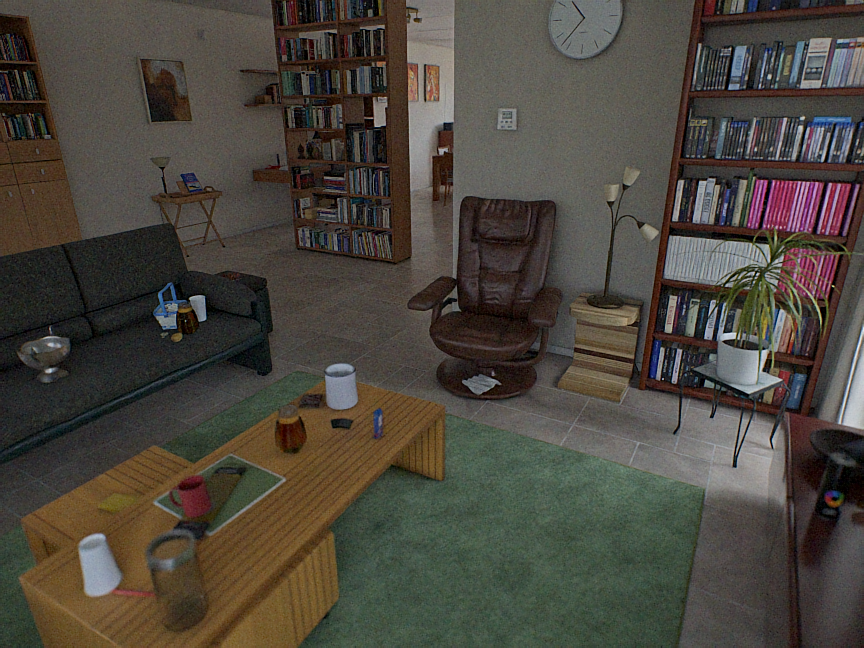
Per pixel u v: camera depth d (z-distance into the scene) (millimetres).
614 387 3185
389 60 5132
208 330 3110
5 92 4516
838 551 1540
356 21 5156
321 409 2328
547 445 2705
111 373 2620
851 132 2401
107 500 1834
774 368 2881
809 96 2626
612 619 1791
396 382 3360
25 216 4748
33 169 4737
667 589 1897
